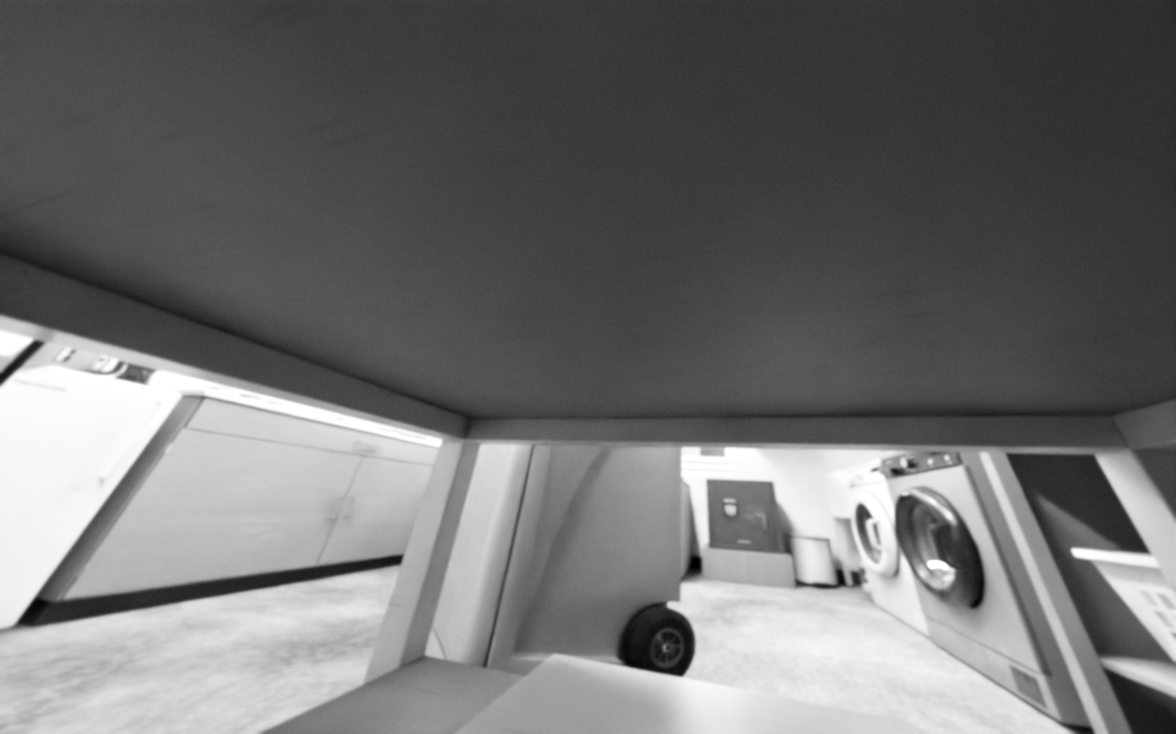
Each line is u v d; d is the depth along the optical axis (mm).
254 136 150
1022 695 936
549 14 107
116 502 1185
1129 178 145
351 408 464
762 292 235
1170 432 376
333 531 1776
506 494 919
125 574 1154
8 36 121
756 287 231
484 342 338
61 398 1029
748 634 1341
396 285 253
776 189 160
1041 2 98
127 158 165
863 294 231
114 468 1085
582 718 261
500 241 203
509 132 142
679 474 1217
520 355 364
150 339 304
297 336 351
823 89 121
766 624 1475
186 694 755
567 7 105
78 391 1057
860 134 135
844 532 2650
